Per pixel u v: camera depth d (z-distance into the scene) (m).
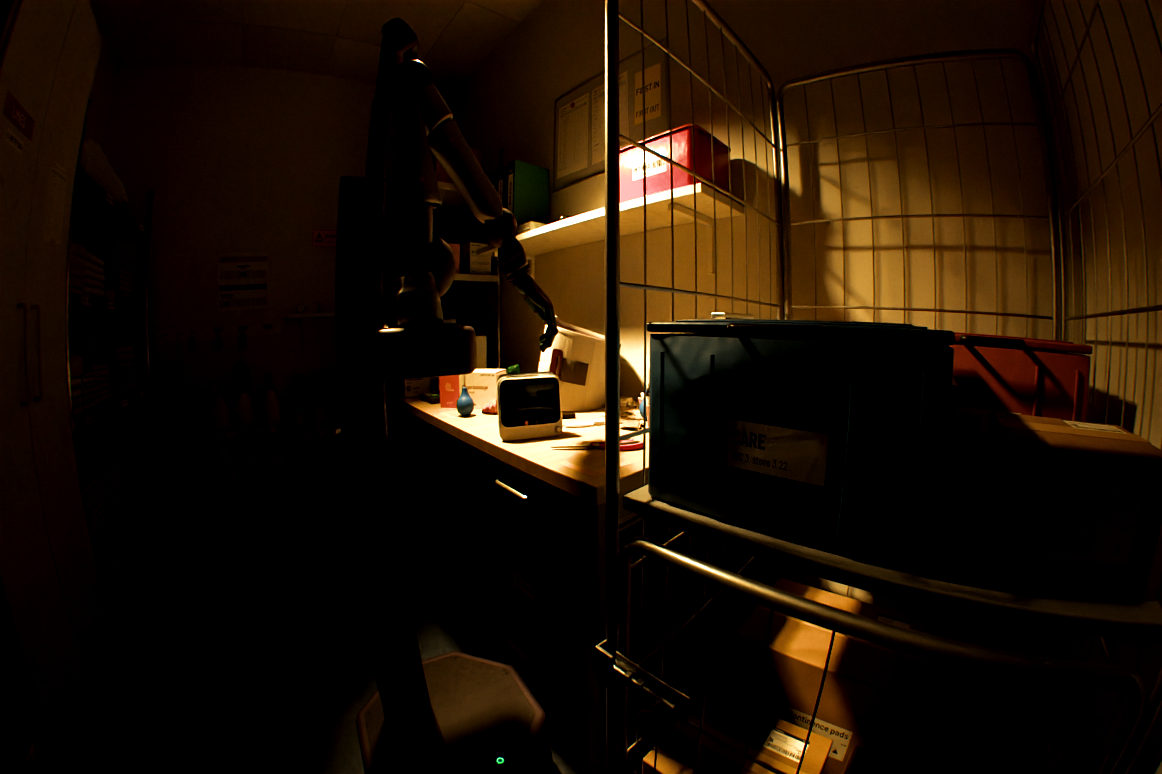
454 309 2.650
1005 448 0.298
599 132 1.580
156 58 1.049
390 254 2.565
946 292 0.781
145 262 1.298
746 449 0.480
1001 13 0.532
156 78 1.121
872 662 0.681
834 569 0.383
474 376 1.347
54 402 0.421
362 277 0.665
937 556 0.354
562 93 1.744
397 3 1.611
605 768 0.817
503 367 2.211
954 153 0.719
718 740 0.480
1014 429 0.299
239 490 1.752
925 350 0.328
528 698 0.967
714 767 0.630
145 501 1.326
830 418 0.405
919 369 0.333
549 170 1.836
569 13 1.682
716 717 0.754
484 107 2.285
